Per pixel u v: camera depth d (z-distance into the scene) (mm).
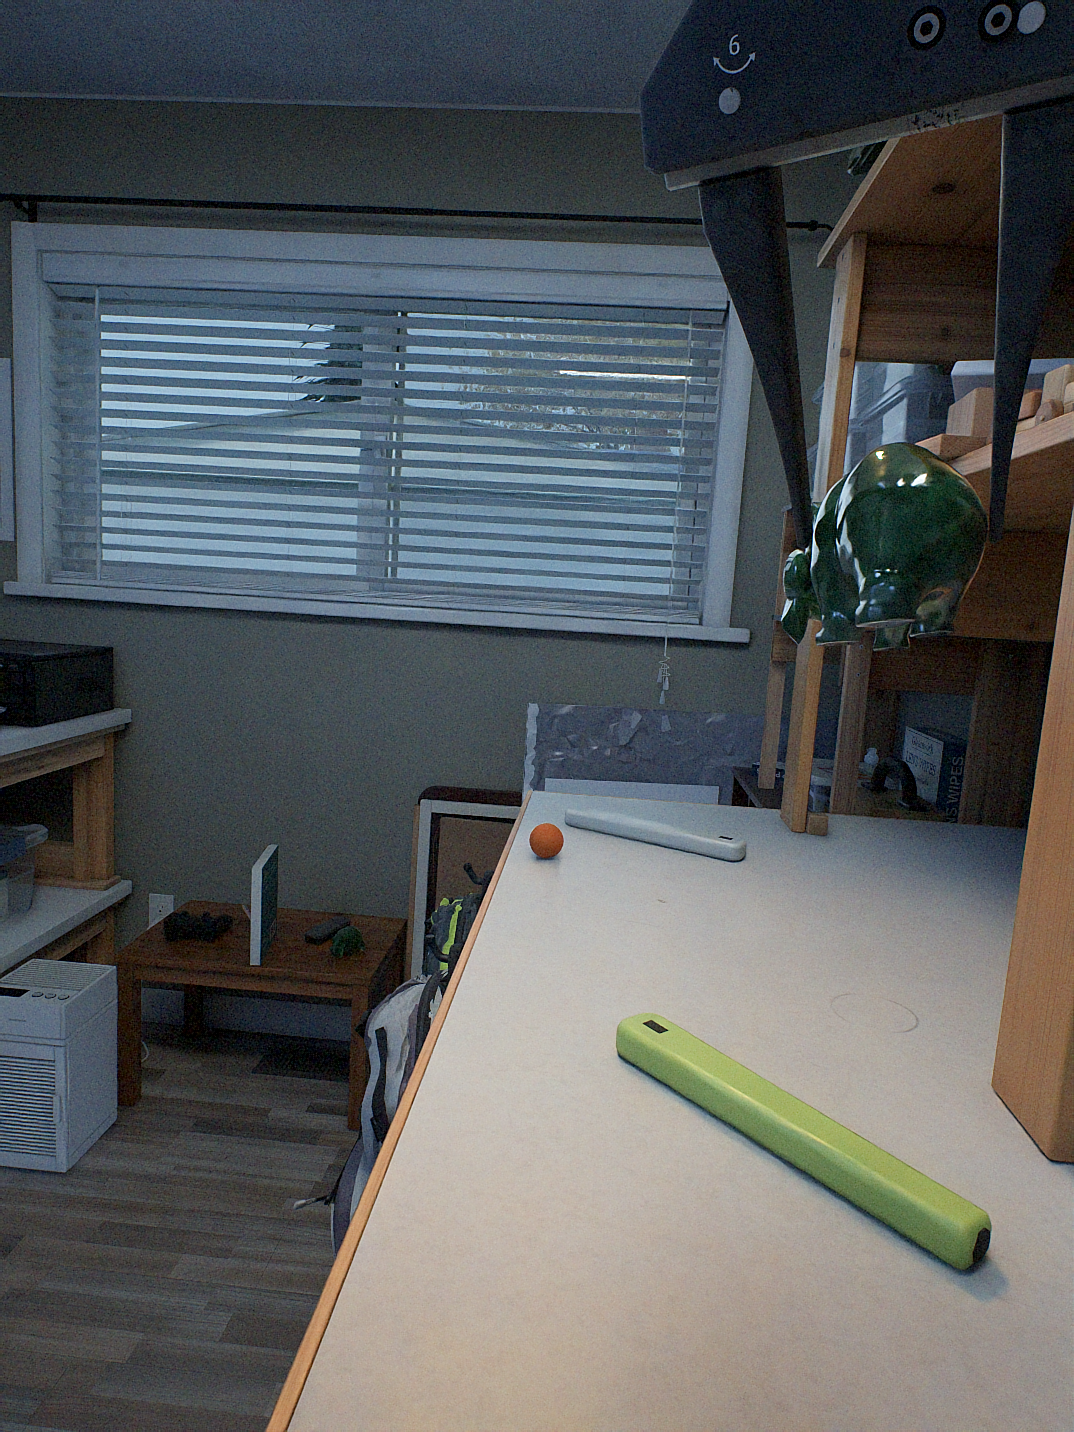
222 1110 2134
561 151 2153
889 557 267
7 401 2333
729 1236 408
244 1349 1480
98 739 2314
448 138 2168
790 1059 572
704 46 224
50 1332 1489
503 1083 523
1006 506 880
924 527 266
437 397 2300
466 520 2342
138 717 2424
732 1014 629
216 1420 1353
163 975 2076
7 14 1909
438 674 2346
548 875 914
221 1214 1788
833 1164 439
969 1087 551
